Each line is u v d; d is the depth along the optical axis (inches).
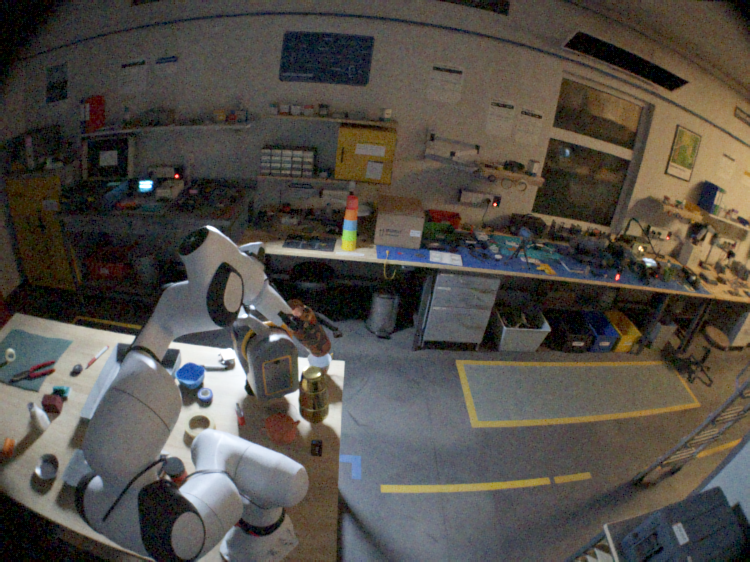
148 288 109.17
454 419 94.19
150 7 80.55
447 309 107.62
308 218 111.81
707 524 33.62
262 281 29.65
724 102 100.54
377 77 101.40
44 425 34.74
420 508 71.49
